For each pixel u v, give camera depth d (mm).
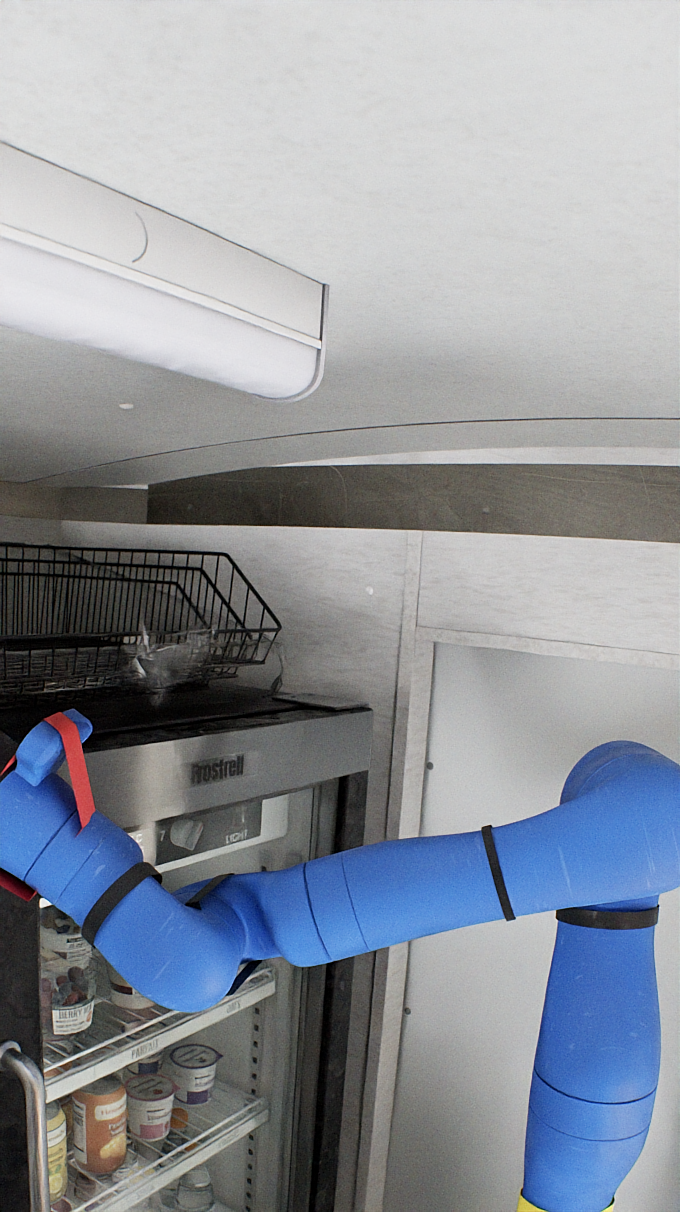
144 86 300
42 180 364
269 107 312
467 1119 1316
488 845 570
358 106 306
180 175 379
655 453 1019
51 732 578
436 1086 1343
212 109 316
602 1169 611
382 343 664
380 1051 1323
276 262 495
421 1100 1361
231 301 469
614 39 245
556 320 562
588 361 659
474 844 575
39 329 405
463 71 275
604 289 487
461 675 1262
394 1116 1394
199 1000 584
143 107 316
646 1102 608
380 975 1310
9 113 321
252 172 373
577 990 625
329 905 587
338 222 427
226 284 464
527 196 373
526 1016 1246
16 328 404
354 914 584
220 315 467
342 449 1201
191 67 285
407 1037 1367
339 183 379
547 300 522
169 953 579
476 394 823
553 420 918
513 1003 1256
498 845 569
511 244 435
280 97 304
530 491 1114
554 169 342
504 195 375
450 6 239
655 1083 614
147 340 439
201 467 1356
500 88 283
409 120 314
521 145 324
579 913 636
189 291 442
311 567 1323
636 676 1117
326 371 770
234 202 408
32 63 284
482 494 1152
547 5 233
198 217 430
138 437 1117
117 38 268
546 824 563
